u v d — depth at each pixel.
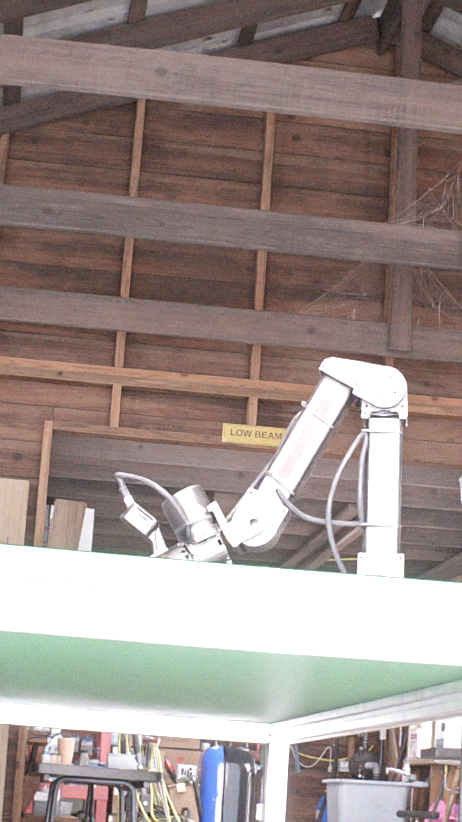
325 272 8.044
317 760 13.513
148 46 7.454
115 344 7.834
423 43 8.266
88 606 1.356
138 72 4.762
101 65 4.752
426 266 6.076
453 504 9.391
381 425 2.331
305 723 2.862
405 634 1.392
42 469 7.575
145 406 7.793
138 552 12.174
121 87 4.745
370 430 2.325
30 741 8.707
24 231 7.893
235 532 2.305
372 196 8.168
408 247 6.062
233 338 7.176
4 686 2.633
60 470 9.142
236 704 2.681
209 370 7.867
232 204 8.057
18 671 2.299
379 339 7.260
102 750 9.628
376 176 8.186
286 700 2.517
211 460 8.639
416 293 8.083
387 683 2.102
